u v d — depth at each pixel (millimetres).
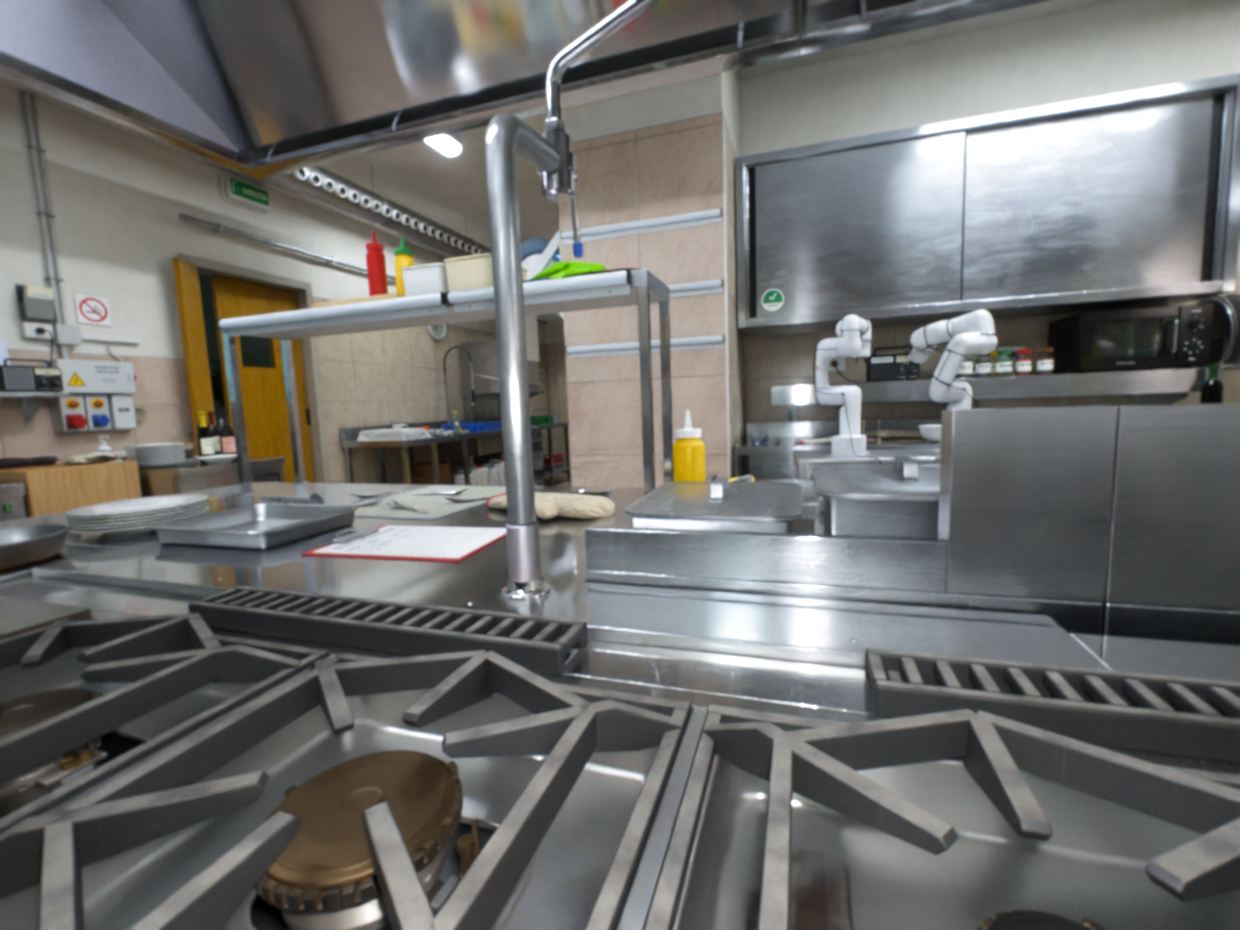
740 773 436
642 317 1315
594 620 623
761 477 2653
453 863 433
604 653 572
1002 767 326
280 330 1673
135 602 786
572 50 762
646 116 2506
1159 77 2518
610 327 2675
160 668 517
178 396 3665
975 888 348
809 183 2663
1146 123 2252
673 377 2609
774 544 678
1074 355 2470
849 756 366
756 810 423
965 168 2454
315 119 1988
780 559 678
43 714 485
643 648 580
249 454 4239
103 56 1725
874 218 2594
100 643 620
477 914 254
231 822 429
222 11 1699
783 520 746
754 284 2818
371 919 324
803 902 341
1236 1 2401
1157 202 2272
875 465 980
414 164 4000
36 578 927
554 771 339
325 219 4818
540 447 7151
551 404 9101
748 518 758
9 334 2869
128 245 3389
